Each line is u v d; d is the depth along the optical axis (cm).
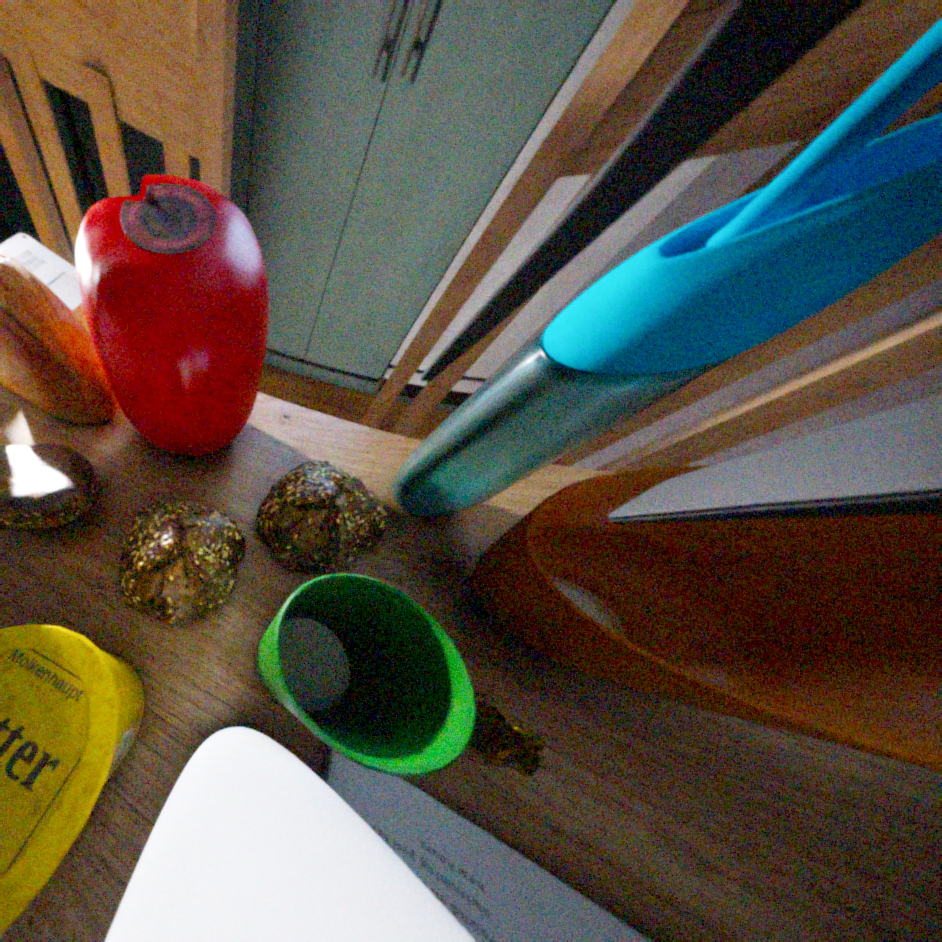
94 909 13.8
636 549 19.6
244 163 114.7
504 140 94.9
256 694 17.3
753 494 6.8
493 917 13.6
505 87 91.8
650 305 13.1
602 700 18.0
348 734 10.5
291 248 120.8
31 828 9.0
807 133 32.2
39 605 19.7
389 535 22.7
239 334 17.1
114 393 21.1
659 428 67.6
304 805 5.3
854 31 30.4
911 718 15.1
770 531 17.7
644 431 68.9
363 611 12.5
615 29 86.4
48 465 20.5
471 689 9.0
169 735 16.3
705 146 33.0
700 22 31.0
